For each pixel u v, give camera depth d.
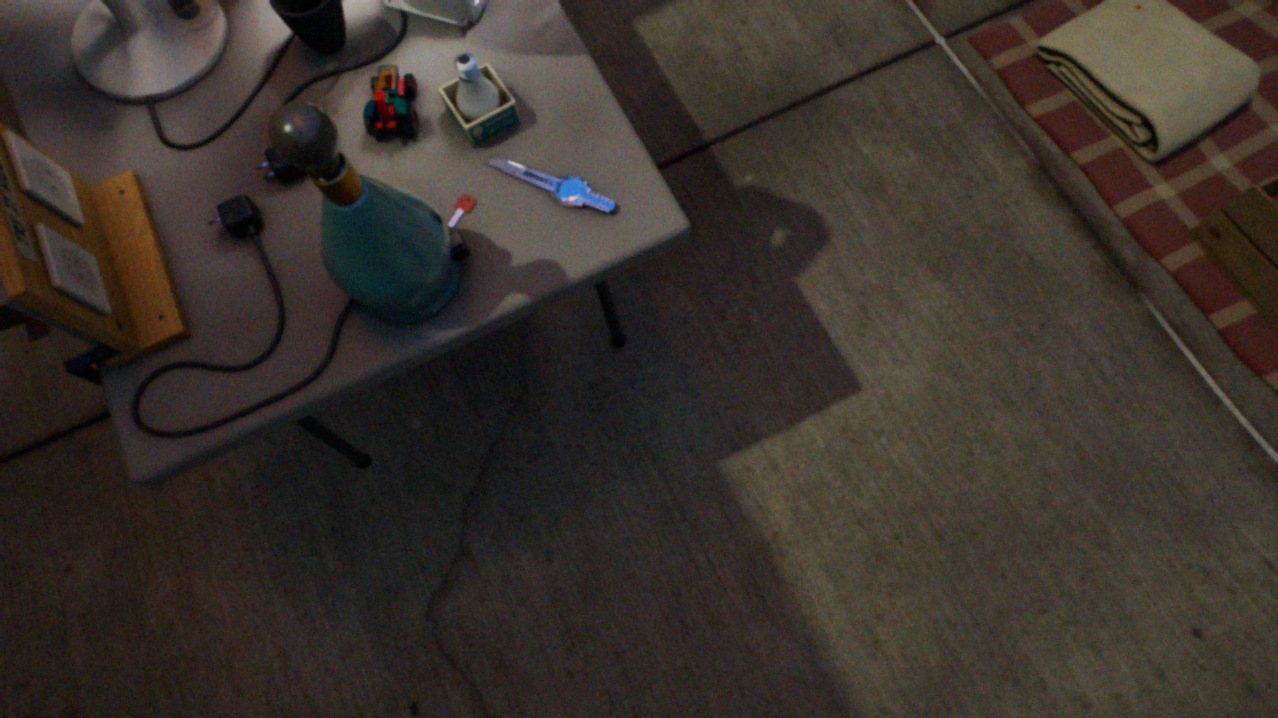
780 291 1.748
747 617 1.525
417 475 1.636
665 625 1.525
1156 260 1.743
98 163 1.036
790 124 1.890
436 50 1.079
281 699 1.502
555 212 0.992
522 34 1.084
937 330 1.707
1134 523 1.562
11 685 1.528
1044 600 1.520
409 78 1.032
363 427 1.674
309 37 1.031
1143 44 1.826
